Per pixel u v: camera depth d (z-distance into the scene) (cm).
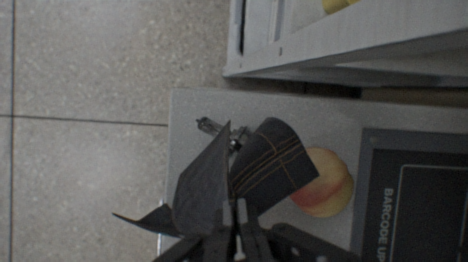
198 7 133.0
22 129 131.2
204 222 32.6
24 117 130.9
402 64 49.5
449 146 50.9
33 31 128.1
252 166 29.6
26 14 127.2
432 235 51.8
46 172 133.7
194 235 23.5
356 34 27.0
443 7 17.7
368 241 50.9
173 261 21.5
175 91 46.7
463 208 51.9
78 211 136.5
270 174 29.6
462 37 17.8
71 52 130.1
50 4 127.7
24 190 133.6
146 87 134.2
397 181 50.4
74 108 132.3
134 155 136.4
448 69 50.2
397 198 50.6
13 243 135.3
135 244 140.1
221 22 134.5
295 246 21.8
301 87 140.2
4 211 133.7
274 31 78.6
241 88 137.9
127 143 135.6
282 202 49.8
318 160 42.9
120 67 132.4
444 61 50.1
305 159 30.3
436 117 50.8
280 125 32.9
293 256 23.7
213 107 47.4
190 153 47.8
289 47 45.1
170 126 47.2
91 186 136.0
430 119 50.8
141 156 136.7
